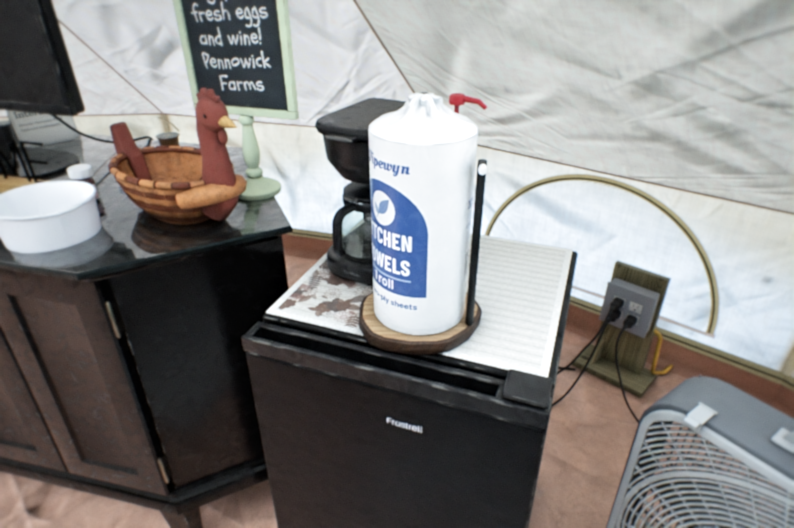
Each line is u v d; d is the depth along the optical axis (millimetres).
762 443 733
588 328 1831
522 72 1179
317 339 789
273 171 2179
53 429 1051
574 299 1827
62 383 978
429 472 786
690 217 1485
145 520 1242
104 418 1001
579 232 1711
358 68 1507
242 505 1273
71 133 1311
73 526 1231
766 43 810
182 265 878
